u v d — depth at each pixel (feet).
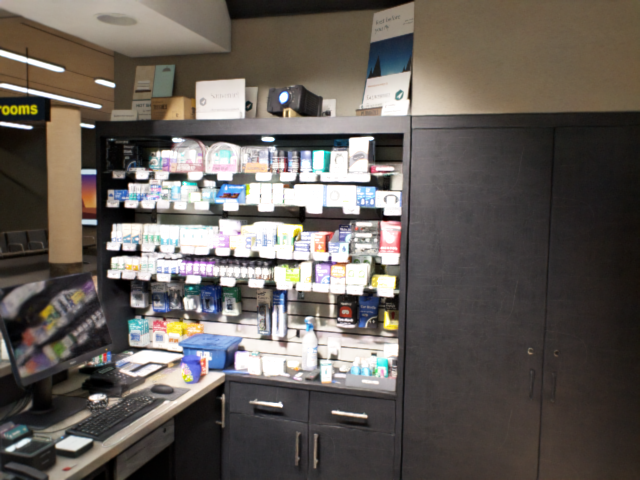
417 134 8.757
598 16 7.949
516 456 8.674
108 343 8.644
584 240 8.210
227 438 10.015
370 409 9.264
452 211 8.691
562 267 8.315
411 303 8.958
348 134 9.208
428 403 8.990
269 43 10.462
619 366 8.194
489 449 8.778
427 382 8.972
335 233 9.718
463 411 8.848
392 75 9.431
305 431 9.602
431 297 8.866
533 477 8.626
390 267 10.042
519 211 8.426
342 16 10.060
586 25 7.998
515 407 8.630
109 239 10.669
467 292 8.710
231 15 10.547
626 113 7.952
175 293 10.961
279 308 10.391
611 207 8.084
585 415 8.364
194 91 10.939
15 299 7.328
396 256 9.001
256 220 10.678
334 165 9.241
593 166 8.112
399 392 9.106
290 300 10.645
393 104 8.941
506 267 8.530
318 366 10.468
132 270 10.480
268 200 9.593
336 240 9.799
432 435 9.007
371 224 10.084
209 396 9.566
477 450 8.829
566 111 8.143
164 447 8.245
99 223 10.433
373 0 9.772
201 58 10.853
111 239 10.725
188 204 11.045
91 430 7.281
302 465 9.658
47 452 6.423
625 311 8.124
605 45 7.950
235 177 10.737
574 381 8.375
